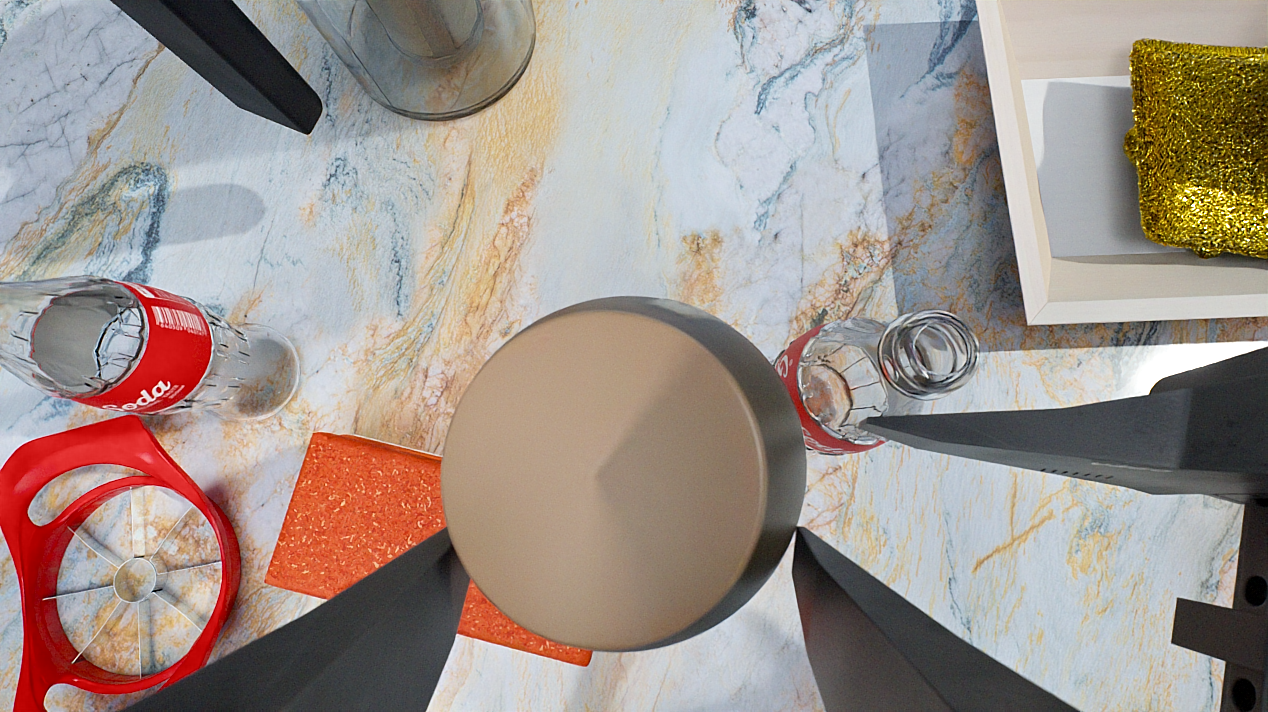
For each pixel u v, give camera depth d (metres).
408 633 0.093
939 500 0.330
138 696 0.316
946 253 0.355
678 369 0.093
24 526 0.307
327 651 0.077
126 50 0.385
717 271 0.354
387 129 0.373
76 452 0.303
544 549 0.093
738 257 0.356
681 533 0.090
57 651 0.312
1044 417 0.131
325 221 0.363
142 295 0.245
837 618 0.098
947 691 0.073
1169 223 0.315
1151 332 0.345
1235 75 0.326
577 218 0.361
